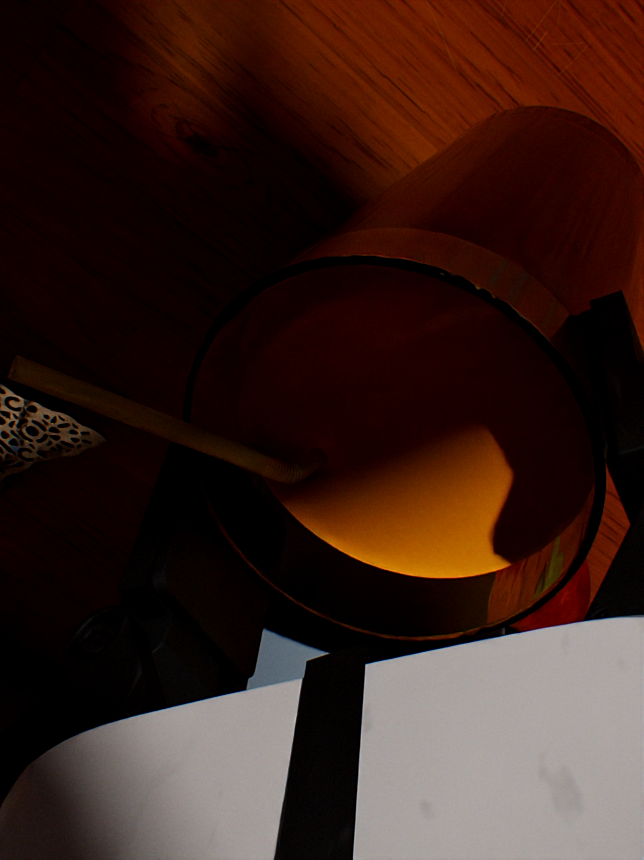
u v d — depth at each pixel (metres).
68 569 0.490
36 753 0.146
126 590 0.152
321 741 0.103
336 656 0.114
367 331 0.164
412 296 0.158
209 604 0.163
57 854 0.110
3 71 0.314
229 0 0.290
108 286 0.367
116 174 0.334
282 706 0.112
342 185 0.327
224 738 0.112
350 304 0.162
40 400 0.412
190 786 0.108
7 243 0.359
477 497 0.172
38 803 0.119
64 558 0.484
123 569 0.484
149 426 0.156
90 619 0.155
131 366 0.393
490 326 0.156
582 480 0.163
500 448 0.166
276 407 0.178
